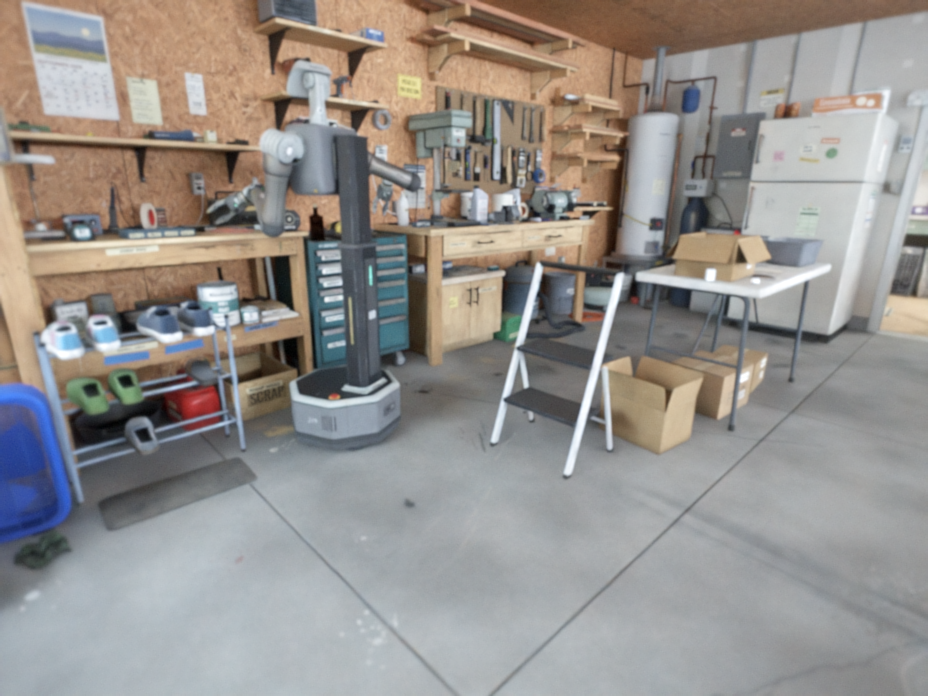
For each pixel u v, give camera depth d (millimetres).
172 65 2539
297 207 3140
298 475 2124
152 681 1238
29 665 1275
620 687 1239
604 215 5502
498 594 1517
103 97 2380
